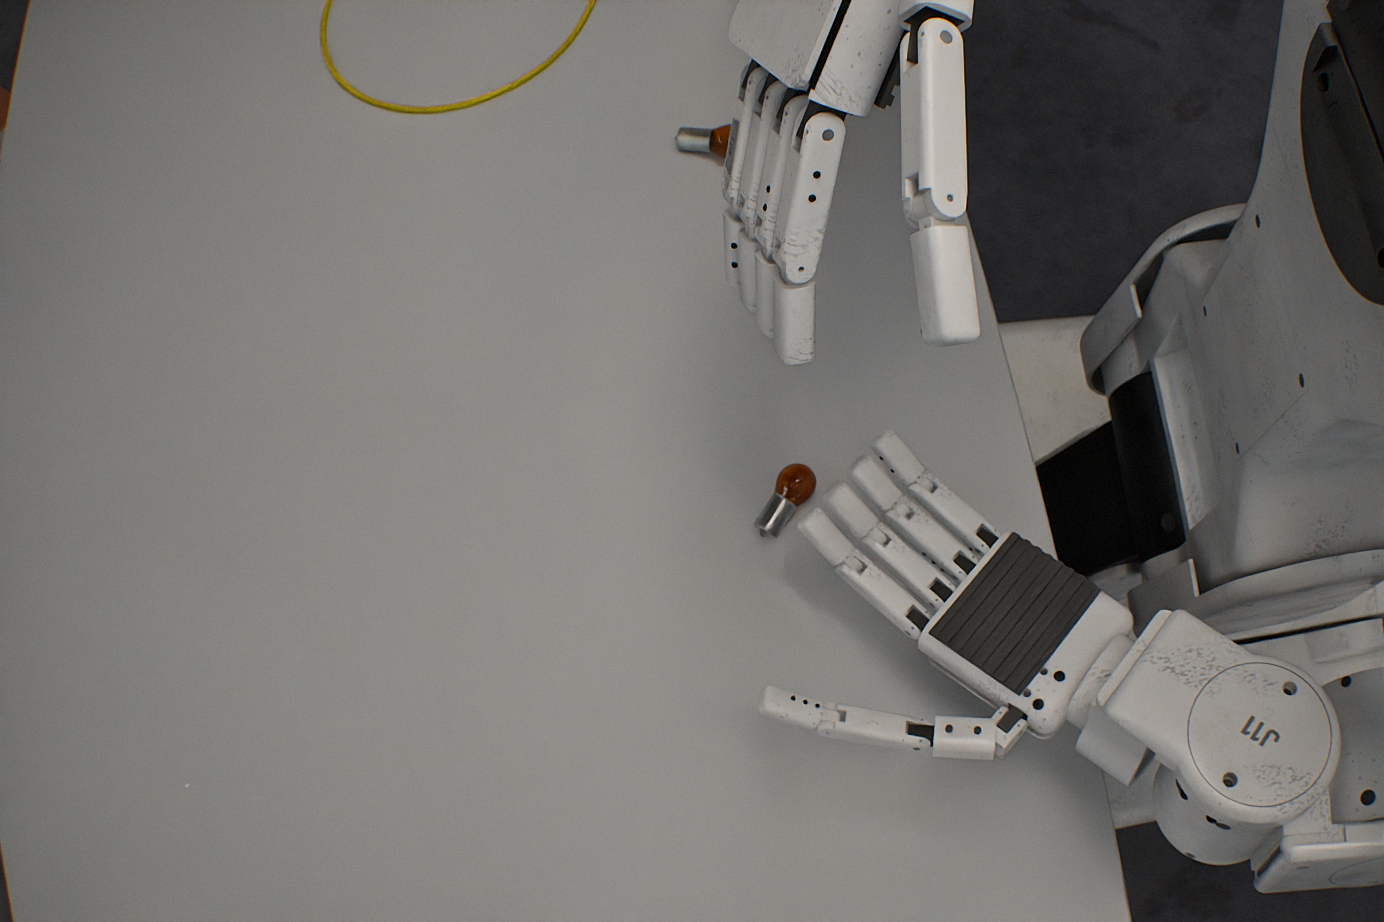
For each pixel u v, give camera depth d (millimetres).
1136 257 1588
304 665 665
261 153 738
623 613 673
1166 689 513
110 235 726
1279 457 509
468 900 637
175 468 690
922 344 709
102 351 707
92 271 720
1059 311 1568
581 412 698
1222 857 544
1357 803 495
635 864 644
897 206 729
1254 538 570
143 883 633
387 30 760
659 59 752
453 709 661
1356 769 502
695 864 644
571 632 671
